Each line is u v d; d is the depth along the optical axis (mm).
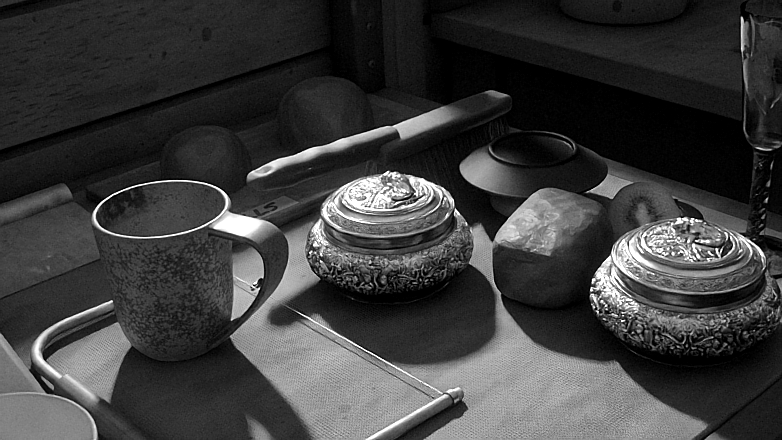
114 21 1023
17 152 1000
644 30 1192
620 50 1138
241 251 896
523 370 733
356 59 1181
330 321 796
